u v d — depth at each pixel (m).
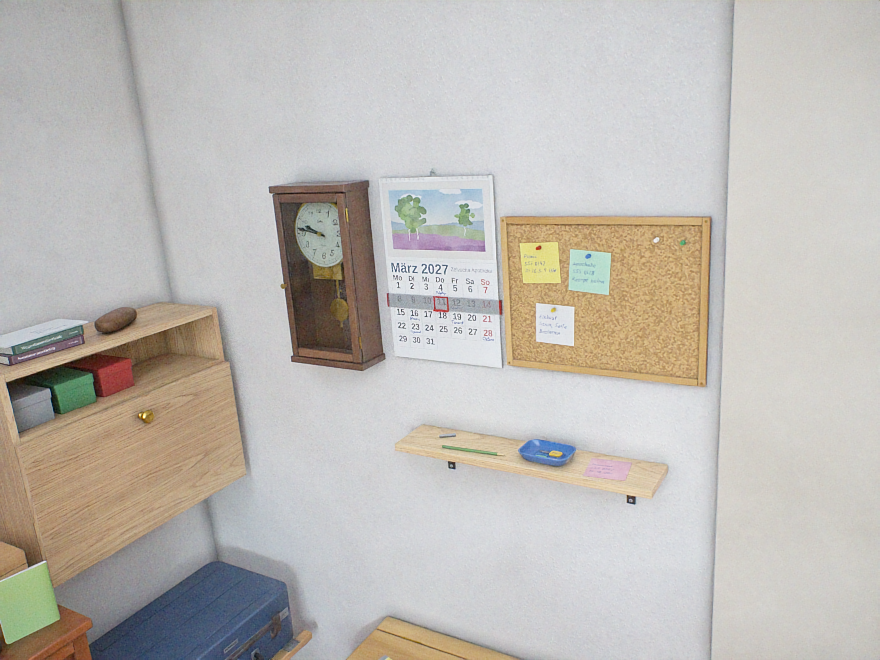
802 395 1.375
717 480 1.557
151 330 1.934
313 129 1.833
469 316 1.744
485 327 1.730
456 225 1.695
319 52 1.763
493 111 1.584
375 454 2.024
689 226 1.434
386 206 1.777
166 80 2.037
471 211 1.666
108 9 2.012
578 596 1.815
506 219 1.619
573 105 1.495
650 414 1.592
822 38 1.208
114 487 1.853
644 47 1.398
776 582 1.498
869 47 1.180
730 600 1.559
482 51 1.560
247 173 1.981
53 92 1.900
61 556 1.744
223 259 2.114
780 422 1.408
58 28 1.897
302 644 2.207
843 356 1.322
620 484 1.532
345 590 2.237
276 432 2.200
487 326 1.726
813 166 1.265
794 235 1.309
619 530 1.707
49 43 1.880
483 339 1.742
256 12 1.824
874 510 1.366
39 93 1.869
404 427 1.946
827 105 1.230
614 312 1.557
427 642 2.037
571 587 1.818
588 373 1.620
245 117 1.932
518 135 1.570
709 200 1.414
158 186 2.168
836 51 1.204
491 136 1.602
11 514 1.736
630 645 1.777
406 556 2.070
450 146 1.658
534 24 1.490
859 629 1.439
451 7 1.568
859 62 1.192
